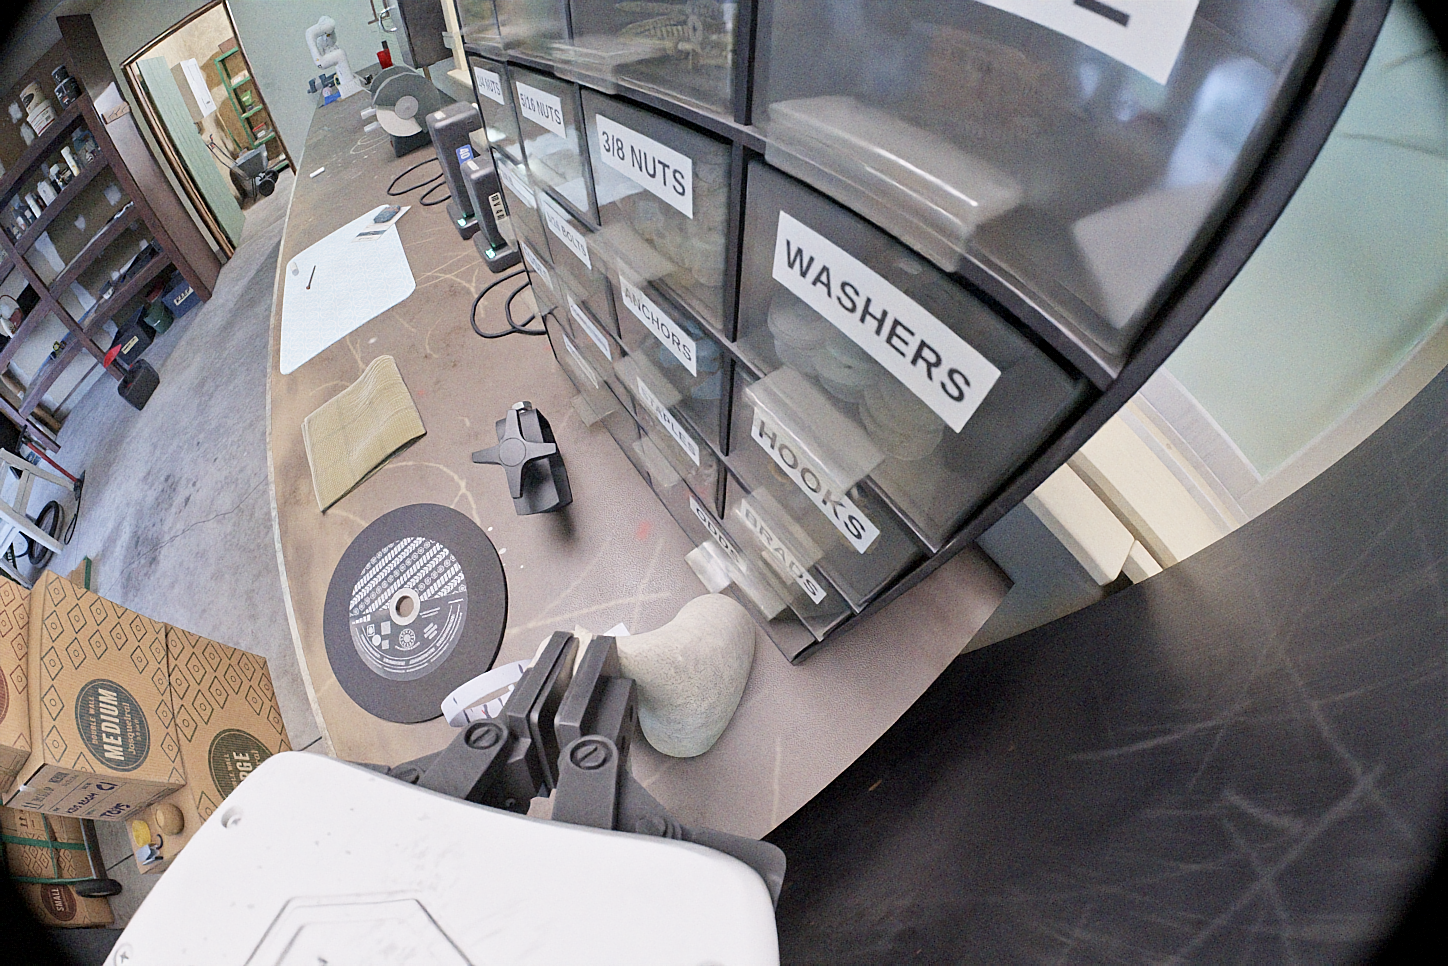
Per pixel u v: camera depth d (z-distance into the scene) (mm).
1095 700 178
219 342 1857
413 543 373
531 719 94
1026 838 132
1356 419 120
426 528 382
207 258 2142
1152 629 178
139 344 1830
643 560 385
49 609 273
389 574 356
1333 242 102
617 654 132
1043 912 87
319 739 947
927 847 183
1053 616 348
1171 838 71
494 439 443
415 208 717
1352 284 100
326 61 1346
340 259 636
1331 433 141
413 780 72
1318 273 120
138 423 1524
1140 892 63
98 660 370
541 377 486
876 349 102
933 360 89
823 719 319
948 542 115
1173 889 54
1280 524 120
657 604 365
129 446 1432
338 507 395
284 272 640
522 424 340
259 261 2322
